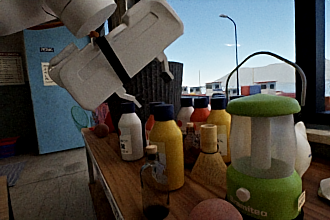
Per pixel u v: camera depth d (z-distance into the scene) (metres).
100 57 0.257
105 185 0.365
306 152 0.281
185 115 0.516
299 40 0.489
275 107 0.197
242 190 0.215
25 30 2.811
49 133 3.036
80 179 2.029
